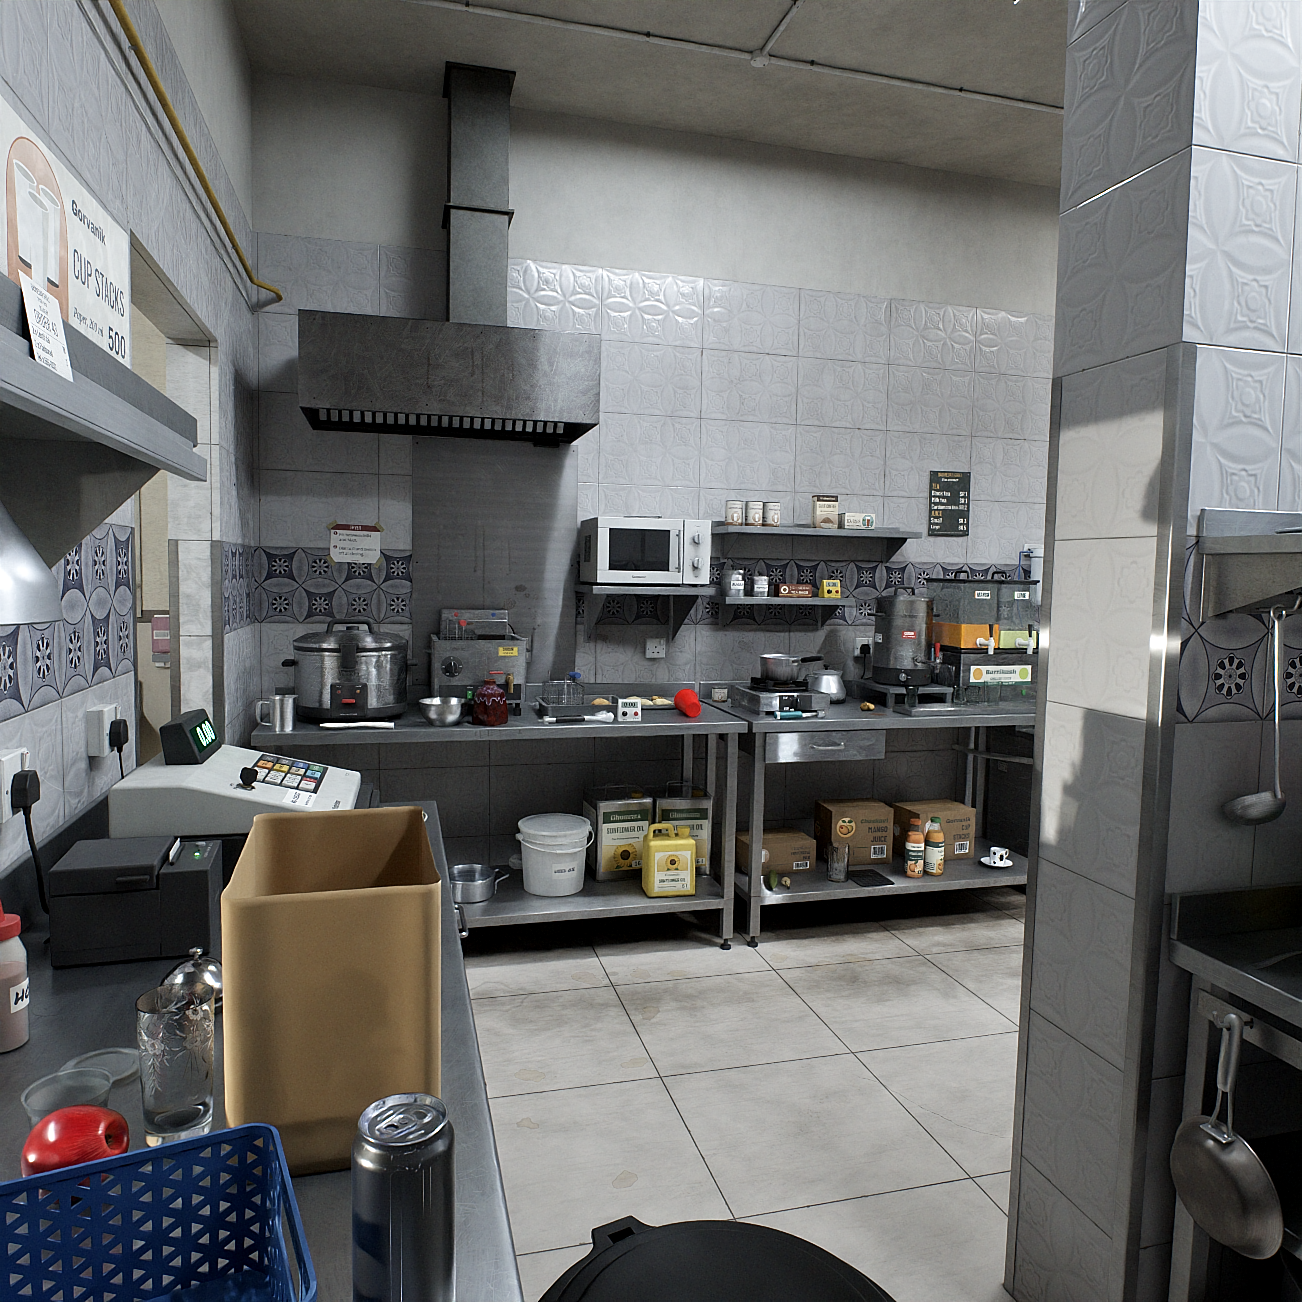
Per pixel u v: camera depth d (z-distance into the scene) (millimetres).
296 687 3278
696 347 4019
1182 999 1539
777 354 4116
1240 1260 1619
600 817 3651
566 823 3602
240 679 3303
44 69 1437
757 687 3733
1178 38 1443
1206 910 1502
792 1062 2721
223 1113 887
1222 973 1404
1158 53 1481
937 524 4371
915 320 4275
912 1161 2265
